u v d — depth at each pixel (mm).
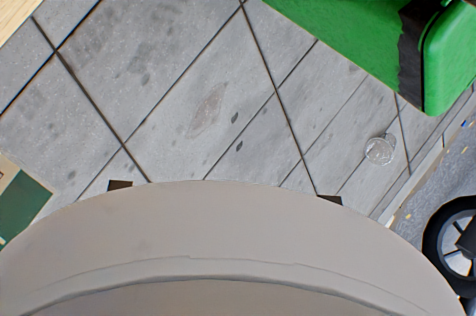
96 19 2021
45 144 2103
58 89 2043
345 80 3070
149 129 2383
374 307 106
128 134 2323
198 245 136
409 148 3822
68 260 138
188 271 105
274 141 2916
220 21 2376
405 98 2123
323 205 154
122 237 140
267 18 2531
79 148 2204
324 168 3297
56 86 2033
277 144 2941
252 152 2846
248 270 105
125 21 2098
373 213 3887
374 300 106
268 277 105
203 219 142
